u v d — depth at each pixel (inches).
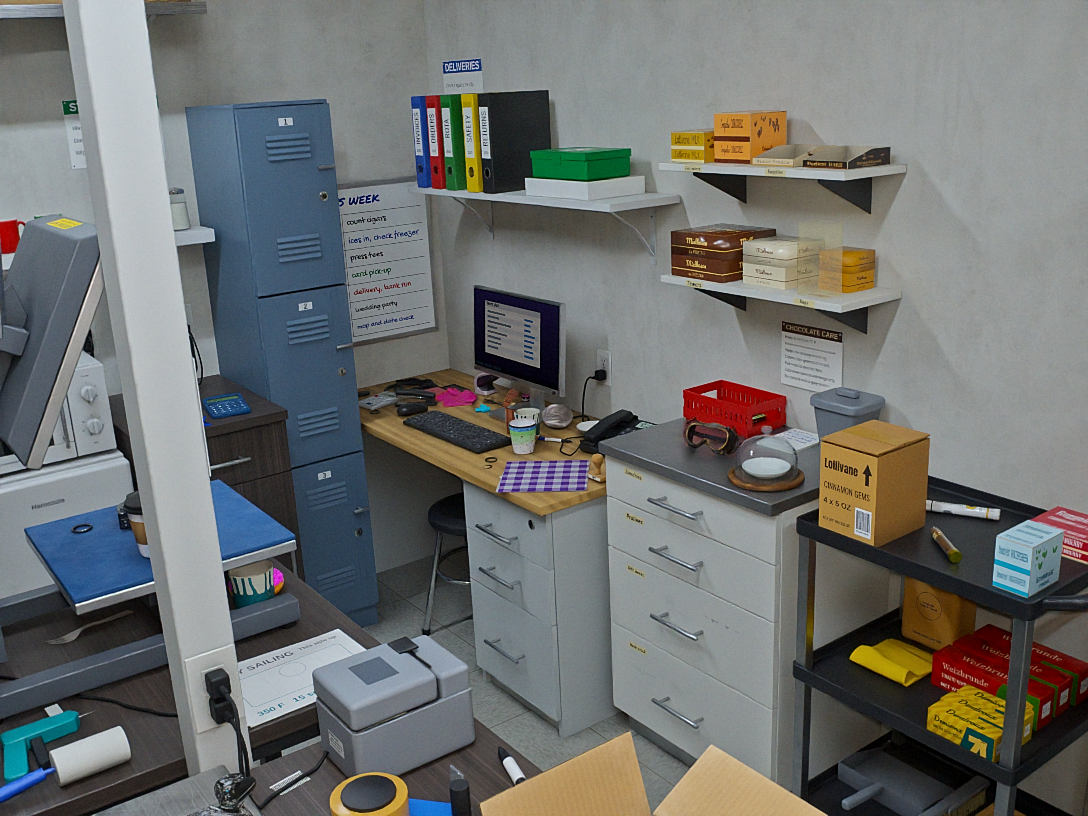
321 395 137.67
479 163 132.82
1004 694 86.21
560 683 120.16
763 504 94.14
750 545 97.71
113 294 52.25
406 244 160.09
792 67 103.61
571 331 141.70
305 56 145.54
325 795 57.54
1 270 63.01
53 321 62.29
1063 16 81.41
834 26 98.68
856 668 95.14
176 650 57.05
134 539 74.98
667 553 107.72
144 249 51.26
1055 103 83.44
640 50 120.14
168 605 56.34
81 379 119.73
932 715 84.36
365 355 160.40
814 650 96.63
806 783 97.98
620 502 112.30
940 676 91.11
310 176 130.76
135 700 67.55
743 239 106.09
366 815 52.61
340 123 150.54
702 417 115.16
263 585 75.98
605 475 118.36
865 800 96.19
